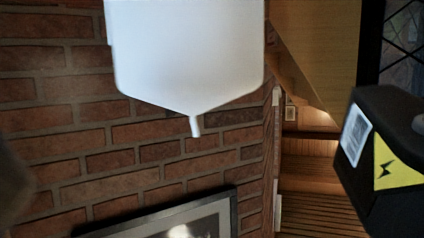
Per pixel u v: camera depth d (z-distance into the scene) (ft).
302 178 10.253
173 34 0.303
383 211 0.167
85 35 1.867
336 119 1.547
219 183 2.662
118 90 2.043
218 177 2.641
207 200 2.517
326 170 12.034
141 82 0.327
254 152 2.819
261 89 2.722
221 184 2.689
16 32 1.676
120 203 2.196
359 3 1.417
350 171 0.202
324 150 13.562
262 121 2.812
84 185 2.034
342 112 1.539
